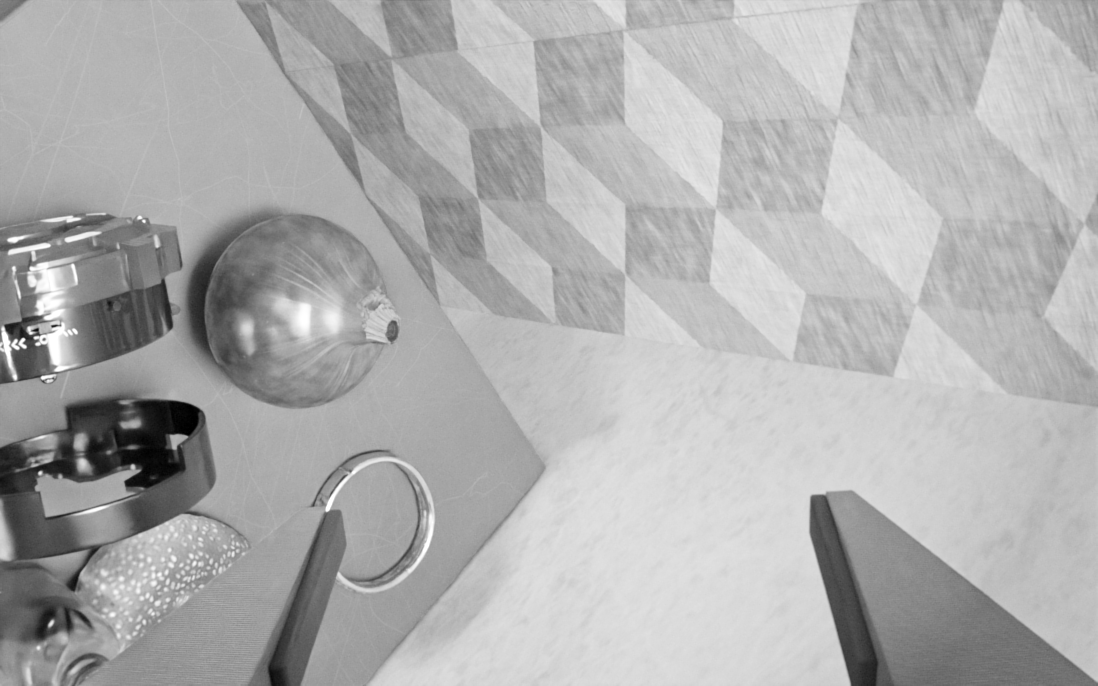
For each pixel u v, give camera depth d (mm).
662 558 517
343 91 709
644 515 545
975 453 460
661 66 499
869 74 420
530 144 609
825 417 529
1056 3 345
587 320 688
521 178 636
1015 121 385
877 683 109
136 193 482
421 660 549
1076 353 431
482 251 722
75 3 466
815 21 422
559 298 694
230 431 508
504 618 542
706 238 556
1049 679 98
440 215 728
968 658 103
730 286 568
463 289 774
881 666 107
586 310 681
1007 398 473
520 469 598
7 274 355
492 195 669
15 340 361
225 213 504
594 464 595
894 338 505
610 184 583
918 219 449
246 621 129
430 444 567
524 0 534
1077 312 418
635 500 557
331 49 686
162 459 441
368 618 550
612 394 633
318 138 528
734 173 511
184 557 466
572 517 572
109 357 374
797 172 482
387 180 746
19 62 454
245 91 508
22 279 360
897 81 413
